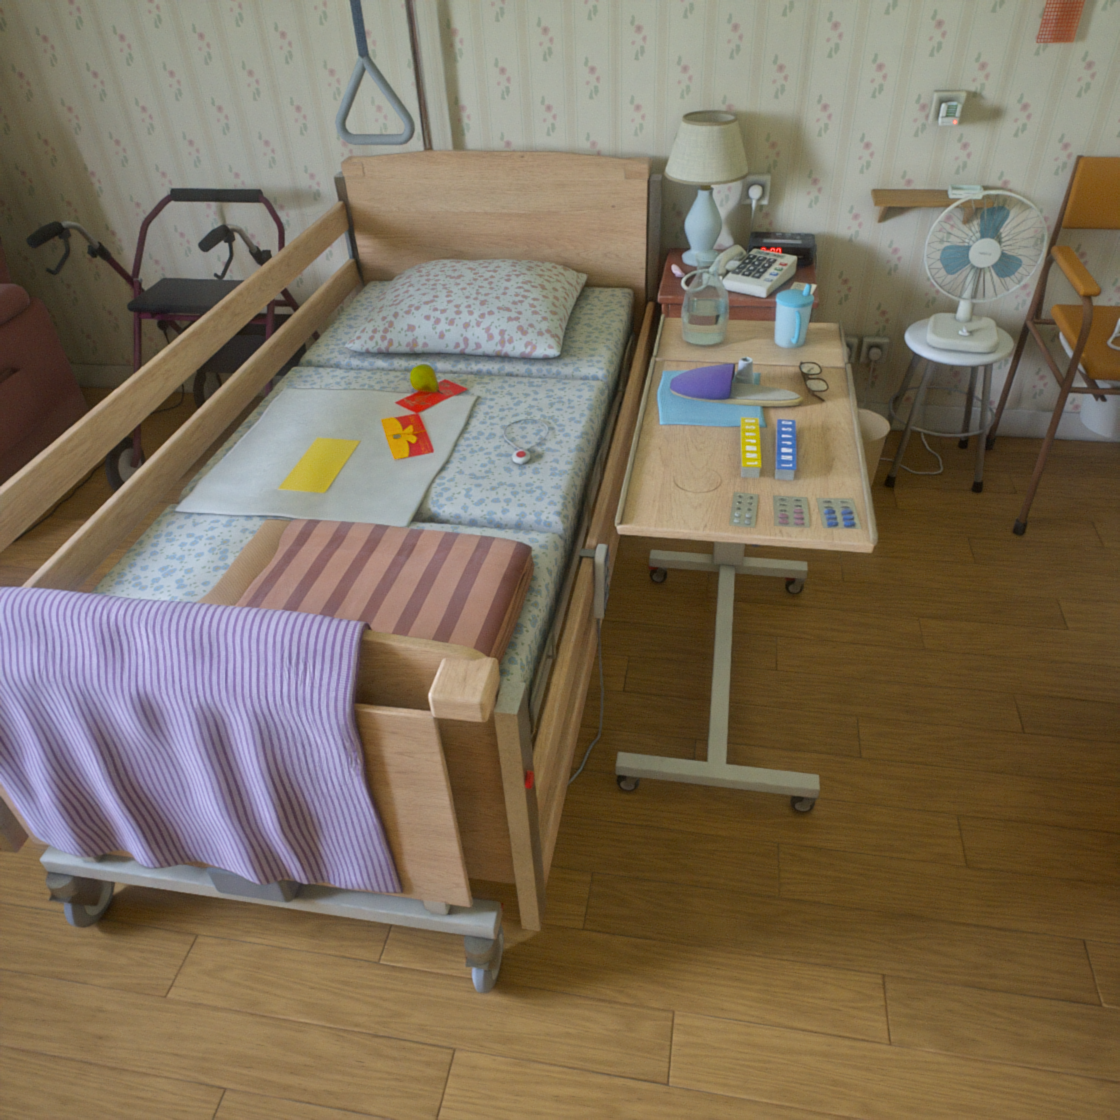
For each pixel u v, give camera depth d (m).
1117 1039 1.510
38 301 2.852
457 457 2.027
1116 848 1.791
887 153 2.556
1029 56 2.353
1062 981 1.589
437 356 2.444
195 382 3.226
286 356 2.501
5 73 2.859
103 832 1.491
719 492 1.497
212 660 1.194
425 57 2.612
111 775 1.349
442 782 1.241
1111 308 2.543
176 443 2.026
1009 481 2.810
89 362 3.512
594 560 1.799
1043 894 1.720
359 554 1.632
